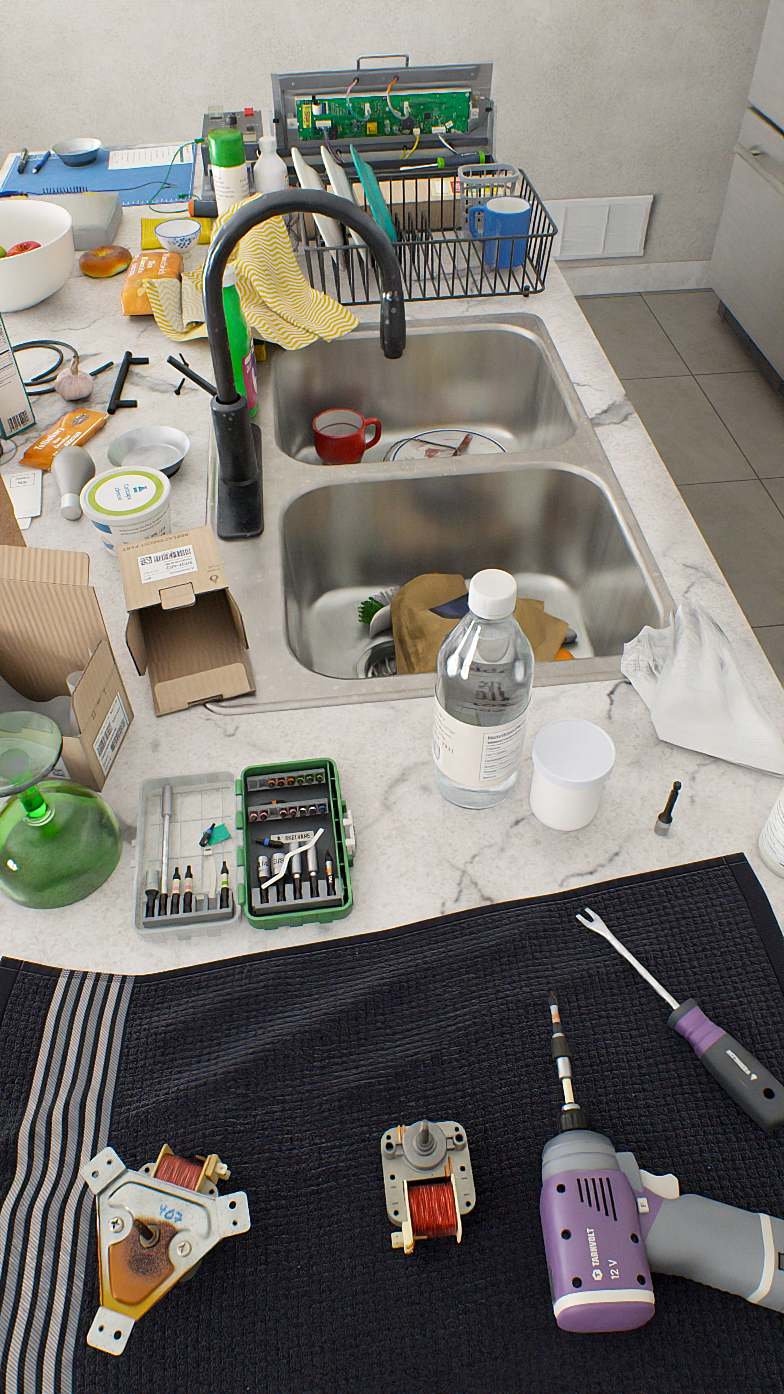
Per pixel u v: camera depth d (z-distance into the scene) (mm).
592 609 1310
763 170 2729
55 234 1662
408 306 1591
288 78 1863
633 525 1174
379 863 855
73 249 1599
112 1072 727
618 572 1199
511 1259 636
